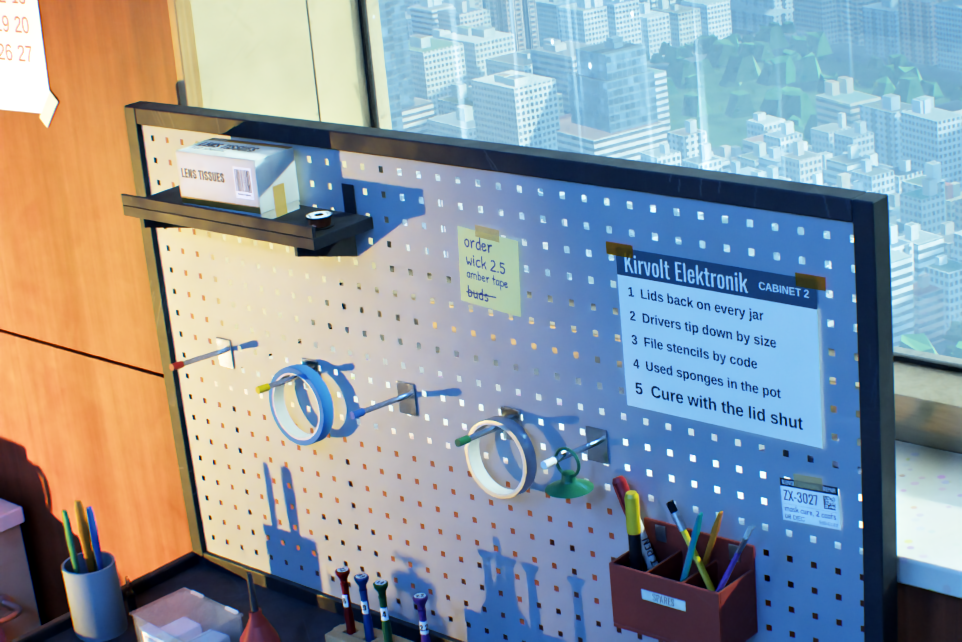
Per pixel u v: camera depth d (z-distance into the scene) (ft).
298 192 6.568
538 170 5.853
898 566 5.580
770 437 5.611
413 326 6.452
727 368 5.628
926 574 5.521
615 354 5.906
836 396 5.411
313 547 7.181
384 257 6.442
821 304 5.349
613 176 5.670
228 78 7.288
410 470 6.686
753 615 5.831
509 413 6.270
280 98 7.502
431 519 6.694
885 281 5.224
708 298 5.595
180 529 8.050
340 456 6.910
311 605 7.258
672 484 5.916
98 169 7.659
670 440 5.867
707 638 5.748
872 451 5.361
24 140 7.950
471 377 6.346
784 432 5.562
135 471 8.139
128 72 7.344
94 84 7.511
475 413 6.386
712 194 5.454
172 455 7.919
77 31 7.484
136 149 7.119
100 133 7.579
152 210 6.751
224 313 7.097
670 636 5.846
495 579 6.575
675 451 5.867
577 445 6.128
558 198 5.862
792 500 5.620
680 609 5.782
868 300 5.217
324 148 6.471
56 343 8.246
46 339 8.290
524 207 5.964
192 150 6.605
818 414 5.462
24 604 8.817
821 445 5.488
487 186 6.038
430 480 6.634
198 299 7.175
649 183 5.590
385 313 6.522
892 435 5.383
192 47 7.125
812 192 5.241
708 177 5.464
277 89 7.483
